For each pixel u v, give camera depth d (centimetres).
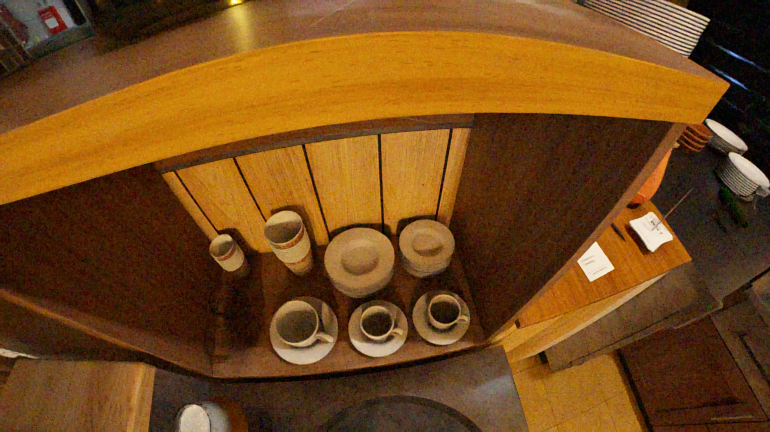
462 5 11.0
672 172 69.7
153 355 30.9
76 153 6.9
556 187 26.7
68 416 21.2
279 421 42.3
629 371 114.2
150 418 27.3
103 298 24.1
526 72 8.7
